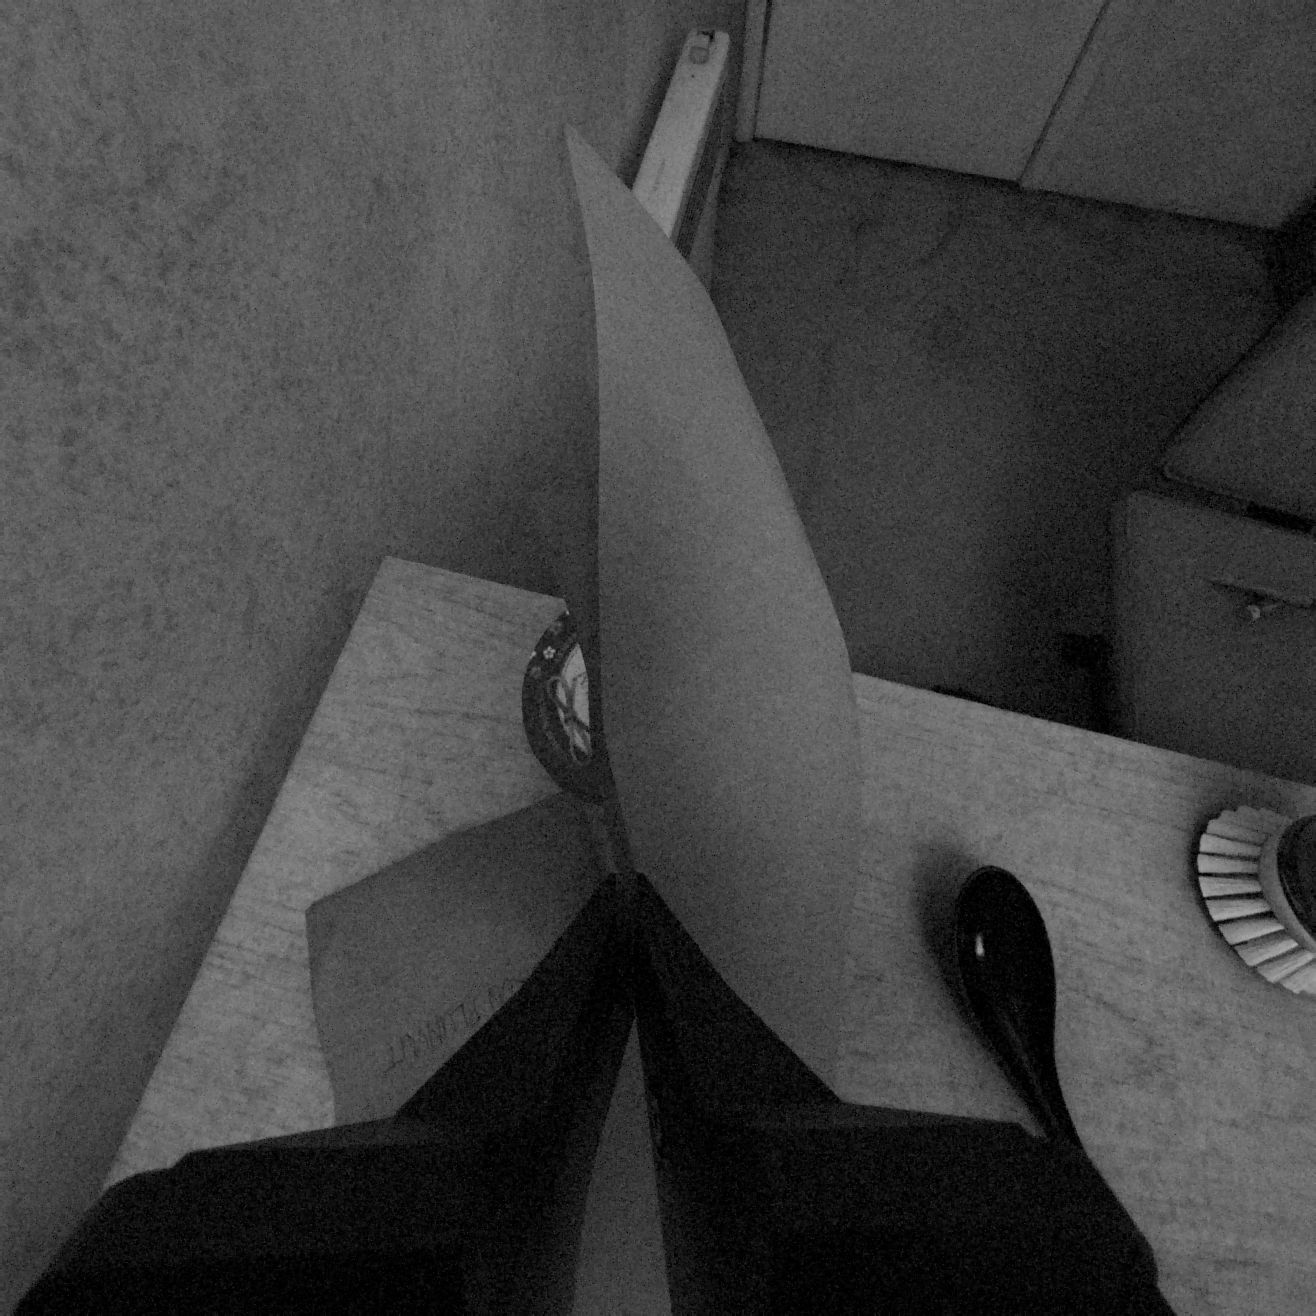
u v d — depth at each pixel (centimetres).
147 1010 26.4
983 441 132.1
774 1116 5.2
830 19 148.5
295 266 26.8
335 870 27.9
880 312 147.4
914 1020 25.8
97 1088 24.6
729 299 148.6
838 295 149.6
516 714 30.9
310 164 26.6
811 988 16.4
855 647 112.6
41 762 20.2
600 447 12.3
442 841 28.1
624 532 12.5
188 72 20.7
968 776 29.9
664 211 68.7
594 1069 8.8
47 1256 23.8
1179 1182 23.8
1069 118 151.6
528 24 43.5
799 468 128.7
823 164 170.4
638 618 12.6
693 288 18.6
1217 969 26.7
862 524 123.3
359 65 28.4
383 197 31.7
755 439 17.8
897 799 29.4
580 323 68.0
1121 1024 25.8
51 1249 23.9
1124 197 163.6
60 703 20.4
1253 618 62.1
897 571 119.1
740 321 145.7
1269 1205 23.5
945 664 111.5
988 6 139.8
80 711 21.1
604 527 12.1
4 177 16.5
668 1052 7.6
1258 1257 22.9
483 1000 25.6
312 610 32.2
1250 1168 24.0
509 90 42.6
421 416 39.2
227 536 25.9
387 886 27.1
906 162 169.6
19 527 18.3
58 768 20.8
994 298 149.8
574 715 19.5
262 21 23.1
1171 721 59.5
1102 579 118.9
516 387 53.5
